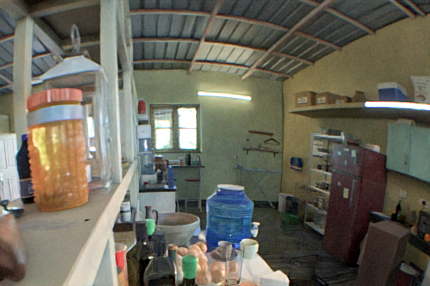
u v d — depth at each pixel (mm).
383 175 2341
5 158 4608
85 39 726
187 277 576
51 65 3553
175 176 5615
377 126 2290
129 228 1443
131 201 1759
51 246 290
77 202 460
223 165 5507
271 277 912
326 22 1731
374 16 1079
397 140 1811
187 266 560
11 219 237
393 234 1438
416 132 1469
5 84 3806
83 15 539
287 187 5429
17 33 435
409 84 1380
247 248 1174
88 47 851
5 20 1756
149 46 3330
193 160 5220
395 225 1695
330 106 2636
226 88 4603
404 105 1345
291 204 4853
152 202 3466
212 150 5336
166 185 3632
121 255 920
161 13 2241
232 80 4498
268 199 5639
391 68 1526
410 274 1945
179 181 5674
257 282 1022
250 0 1762
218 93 4670
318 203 3839
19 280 206
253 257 1206
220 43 3063
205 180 5675
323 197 4028
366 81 2111
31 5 389
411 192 2028
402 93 1450
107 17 448
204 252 1244
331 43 2250
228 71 4327
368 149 2197
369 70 1939
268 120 4950
